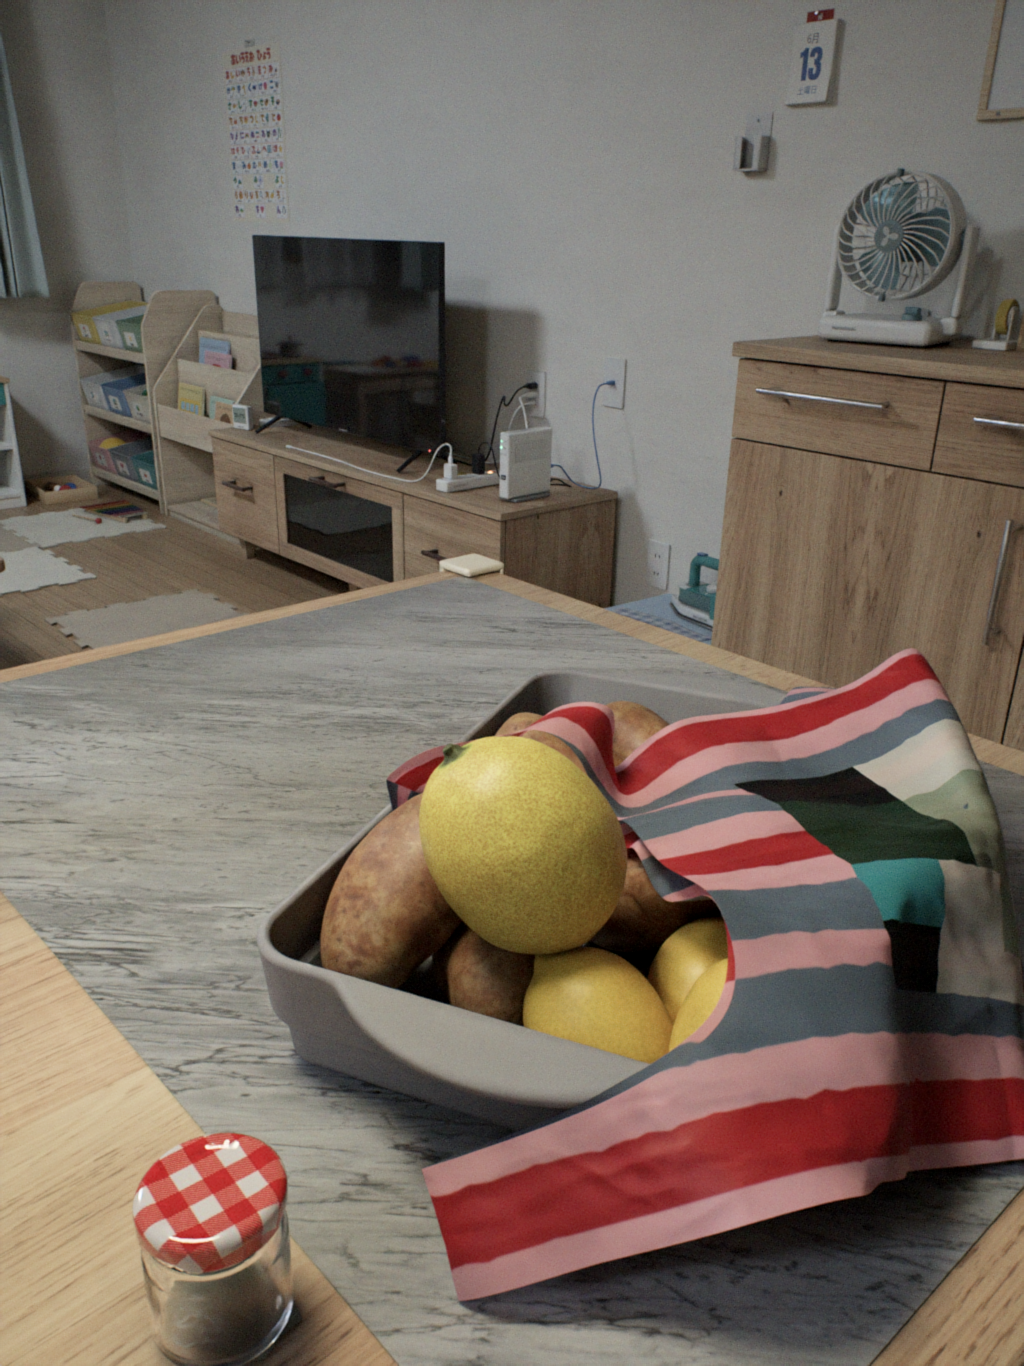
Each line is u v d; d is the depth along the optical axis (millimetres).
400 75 3081
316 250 3111
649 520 2797
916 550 1834
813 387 1902
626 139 2565
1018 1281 378
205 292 4060
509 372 3046
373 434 3124
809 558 1991
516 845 398
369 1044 427
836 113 2178
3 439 4245
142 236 4431
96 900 574
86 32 4190
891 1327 360
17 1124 433
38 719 781
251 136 3689
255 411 3645
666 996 440
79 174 4318
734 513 2091
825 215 2246
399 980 452
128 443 4457
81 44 4191
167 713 795
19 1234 386
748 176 2354
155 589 3345
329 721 788
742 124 2335
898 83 2076
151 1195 334
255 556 3701
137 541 3843
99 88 4276
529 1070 372
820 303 2301
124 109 4285
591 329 2786
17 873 597
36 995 505
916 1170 420
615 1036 406
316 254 3116
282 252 3239
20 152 4018
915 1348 354
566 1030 410
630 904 484
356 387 3129
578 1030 408
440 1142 427
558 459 2986
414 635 958
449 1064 374
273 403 3482
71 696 820
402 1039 385
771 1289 371
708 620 2492
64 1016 492
